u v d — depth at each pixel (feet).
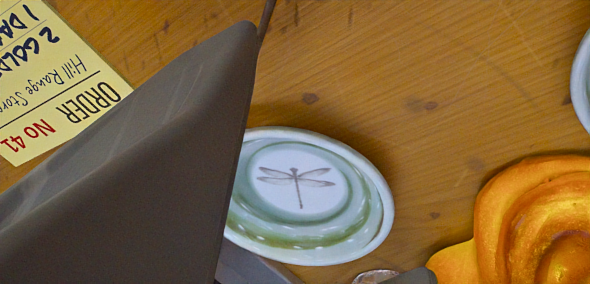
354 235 1.132
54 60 1.047
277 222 1.175
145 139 0.184
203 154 0.202
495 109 0.961
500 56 0.899
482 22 0.869
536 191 0.963
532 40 0.873
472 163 1.041
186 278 0.166
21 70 1.075
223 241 1.254
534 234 0.962
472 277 1.078
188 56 0.292
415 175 1.082
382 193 1.009
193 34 0.970
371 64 0.947
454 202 1.108
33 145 1.199
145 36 0.989
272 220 1.174
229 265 1.304
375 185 1.003
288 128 0.967
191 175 0.190
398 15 0.885
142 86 0.292
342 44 0.933
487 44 0.890
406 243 1.203
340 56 0.948
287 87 1.005
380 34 0.910
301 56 0.961
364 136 1.044
